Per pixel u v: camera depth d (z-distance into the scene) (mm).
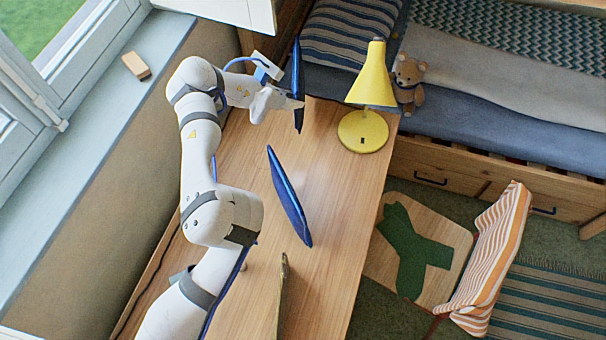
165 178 1252
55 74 892
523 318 1622
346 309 997
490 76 1676
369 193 1156
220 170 1214
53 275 887
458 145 1712
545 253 1759
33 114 858
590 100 1591
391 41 1879
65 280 929
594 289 1668
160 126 1148
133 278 1222
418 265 1335
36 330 880
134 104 972
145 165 1125
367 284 1722
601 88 1620
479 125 1623
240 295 1024
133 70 989
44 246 799
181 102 704
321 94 1744
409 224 1411
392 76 1597
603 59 1737
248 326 985
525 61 1709
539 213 1822
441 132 1668
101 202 981
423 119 1656
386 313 1659
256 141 1263
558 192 1641
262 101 866
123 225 1098
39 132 891
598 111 1546
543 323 1610
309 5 2148
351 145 1221
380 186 1166
